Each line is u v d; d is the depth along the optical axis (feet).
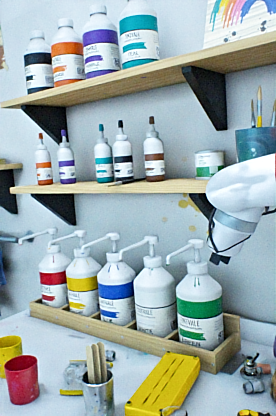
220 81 3.216
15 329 4.083
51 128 4.378
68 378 3.000
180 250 2.974
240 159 2.809
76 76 3.813
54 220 4.956
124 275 3.645
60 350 3.551
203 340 3.091
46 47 4.075
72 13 4.247
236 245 2.344
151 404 2.444
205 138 3.480
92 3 4.054
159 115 3.745
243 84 3.196
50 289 4.208
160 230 3.939
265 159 1.971
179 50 3.511
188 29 3.427
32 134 4.976
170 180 3.469
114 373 3.103
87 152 4.416
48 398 2.840
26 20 4.728
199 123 3.495
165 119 3.710
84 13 4.141
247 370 2.895
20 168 5.239
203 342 3.093
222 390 2.776
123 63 3.332
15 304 5.807
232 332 3.309
